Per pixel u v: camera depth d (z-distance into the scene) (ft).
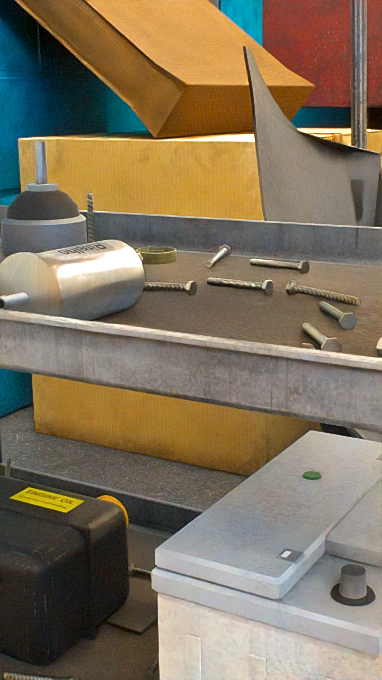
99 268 2.137
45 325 1.787
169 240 3.297
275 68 6.179
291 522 2.249
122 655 2.794
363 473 2.535
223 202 4.909
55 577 2.675
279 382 1.556
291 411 1.558
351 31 4.684
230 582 2.041
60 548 2.715
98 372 1.747
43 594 2.653
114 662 2.759
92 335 1.735
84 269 2.093
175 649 2.165
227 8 8.208
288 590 2.020
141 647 2.833
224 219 3.169
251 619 2.036
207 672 2.131
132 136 5.540
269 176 3.488
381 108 9.214
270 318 2.229
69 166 5.360
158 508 3.592
